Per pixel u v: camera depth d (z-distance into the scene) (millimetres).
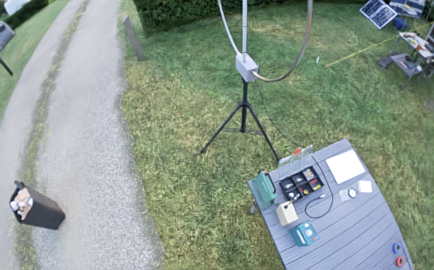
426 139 1647
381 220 782
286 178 949
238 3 3145
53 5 8221
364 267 689
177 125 2136
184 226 1590
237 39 2869
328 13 3241
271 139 1923
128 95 2491
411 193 1402
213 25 3211
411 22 3454
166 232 1585
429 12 2993
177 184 1797
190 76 2525
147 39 3170
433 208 1243
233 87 2328
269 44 2723
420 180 1438
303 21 3082
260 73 2417
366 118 1917
